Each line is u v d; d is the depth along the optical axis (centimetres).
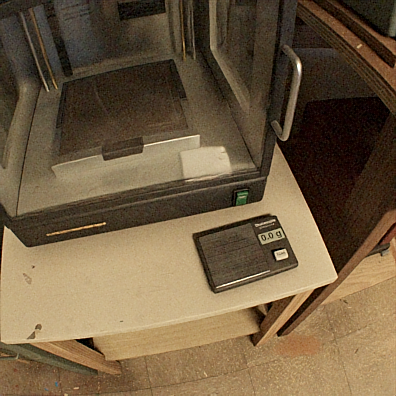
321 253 45.2
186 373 90.9
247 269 42.6
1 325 39.8
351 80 94.4
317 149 66.5
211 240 45.2
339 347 91.9
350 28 33.3
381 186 35.2
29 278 44.3
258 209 49.8
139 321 40.8
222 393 86.7
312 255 45.1
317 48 82.3
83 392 86.7
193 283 43.7
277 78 30.8
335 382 85.3
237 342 96.0
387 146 32.3
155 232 48.3
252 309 84.5
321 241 46.2
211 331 81.6
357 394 81.6
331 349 91.9
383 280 75.8
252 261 43.2
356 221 42.7
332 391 83.6
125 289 43.4
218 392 87.0
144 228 48.7
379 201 36.2
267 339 86.2
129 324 40.6
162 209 45.4
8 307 41.5
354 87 97.3
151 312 41.5
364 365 87.1
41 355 57.6
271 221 46.8
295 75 26.9
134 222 46.6
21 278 44.3
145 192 41.9
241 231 45.8
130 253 46.5
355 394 81.8
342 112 64.0
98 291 43.3
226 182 43.5
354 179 54.7
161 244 47.1
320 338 94.5
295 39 75.2
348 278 77.1
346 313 98.4
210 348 95.3
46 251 46.9
